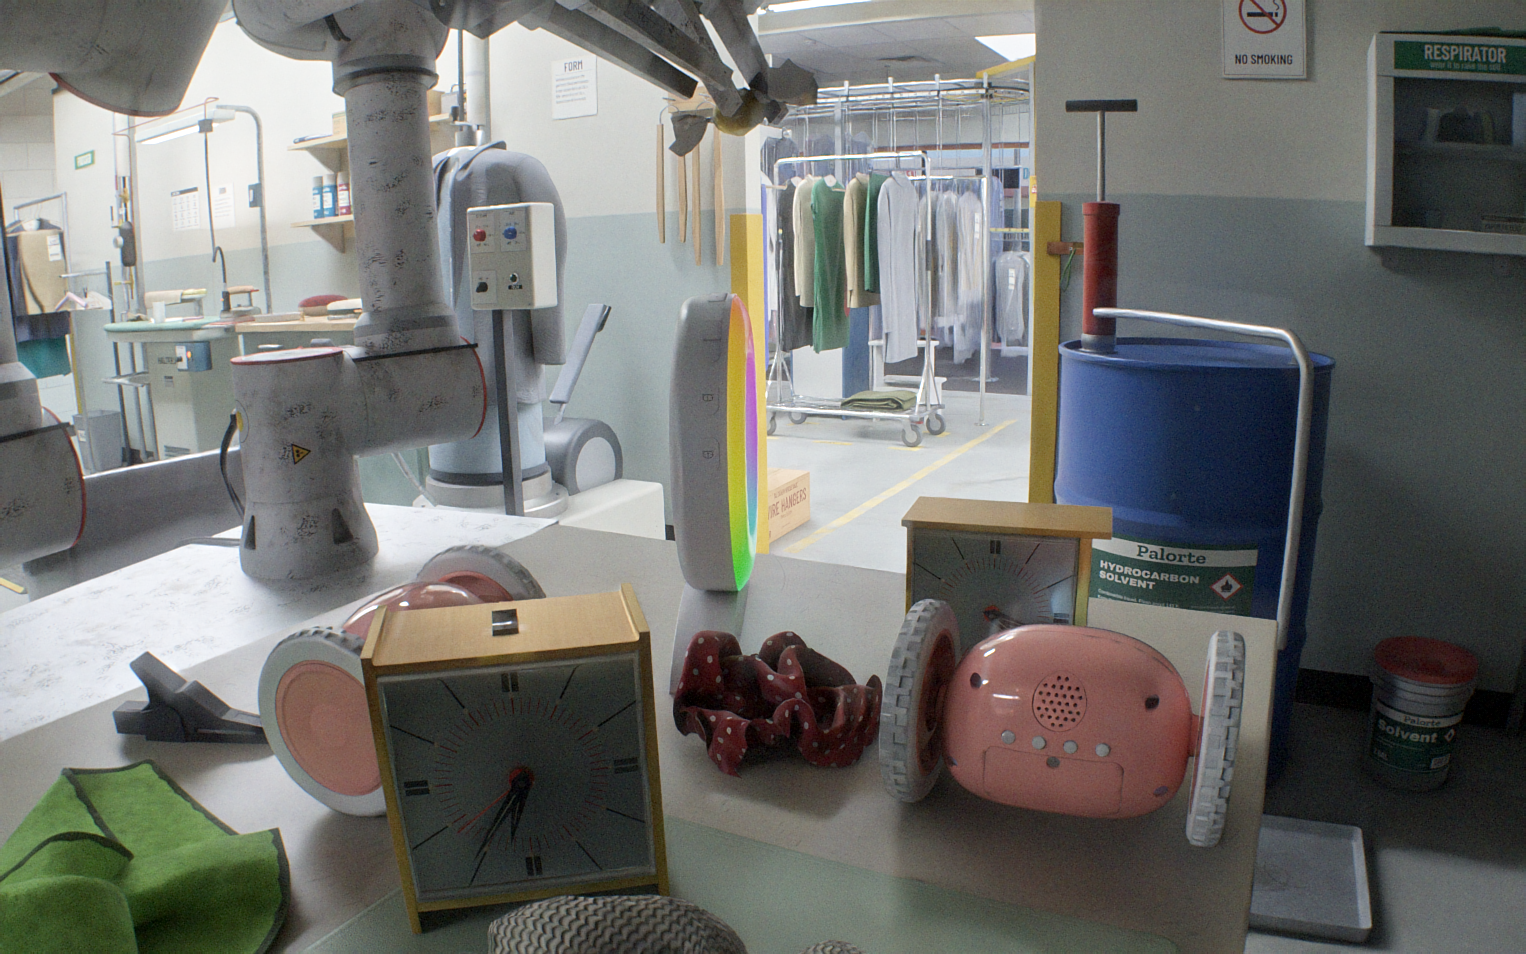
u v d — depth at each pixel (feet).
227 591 2.917
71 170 17.679
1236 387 5.699
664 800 1.390
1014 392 24.823
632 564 2.458
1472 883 5.134
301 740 1.300
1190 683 1.716
